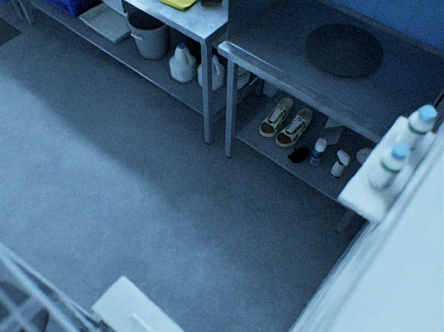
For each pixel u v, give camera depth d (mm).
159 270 2109
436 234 294
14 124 2646
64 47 3062
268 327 1955
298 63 1677
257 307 2007
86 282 2073
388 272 382
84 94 2796
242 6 1688
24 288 725
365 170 892
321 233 2227
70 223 2256
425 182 618
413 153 918
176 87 2562
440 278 212
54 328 1949
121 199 2341
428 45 1704
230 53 1717
